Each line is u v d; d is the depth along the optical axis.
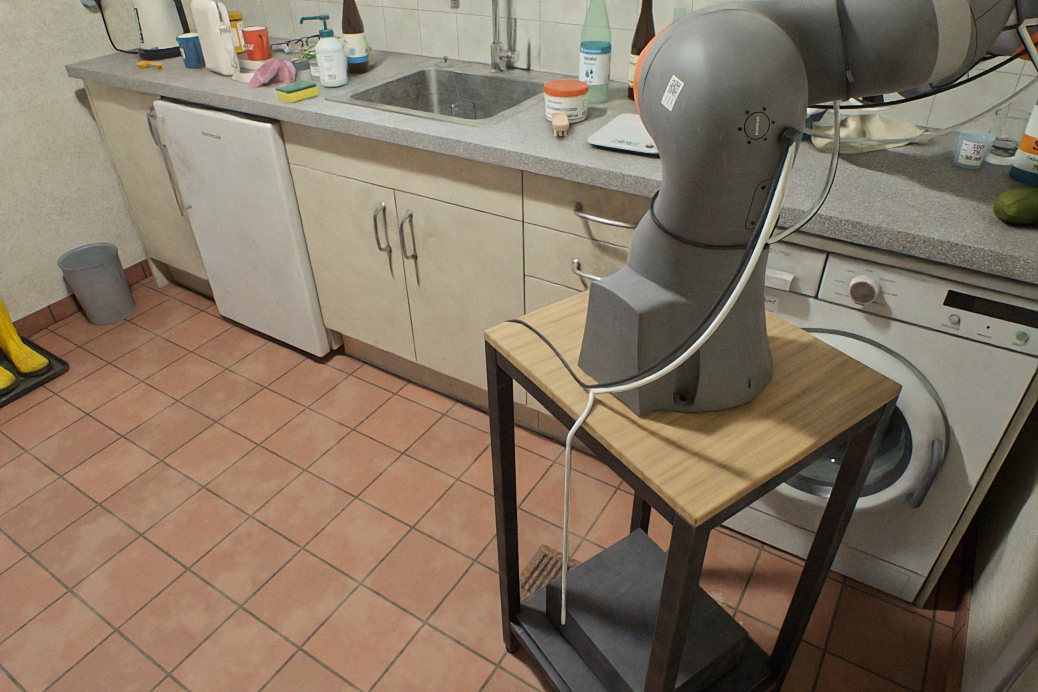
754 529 1.698
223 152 2.040
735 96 0.645
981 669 1.241
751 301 0.820
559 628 1.369
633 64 1.705
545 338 0.984
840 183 1.299
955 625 1.501
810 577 1.119
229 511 1.838
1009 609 1.205
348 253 2.025
